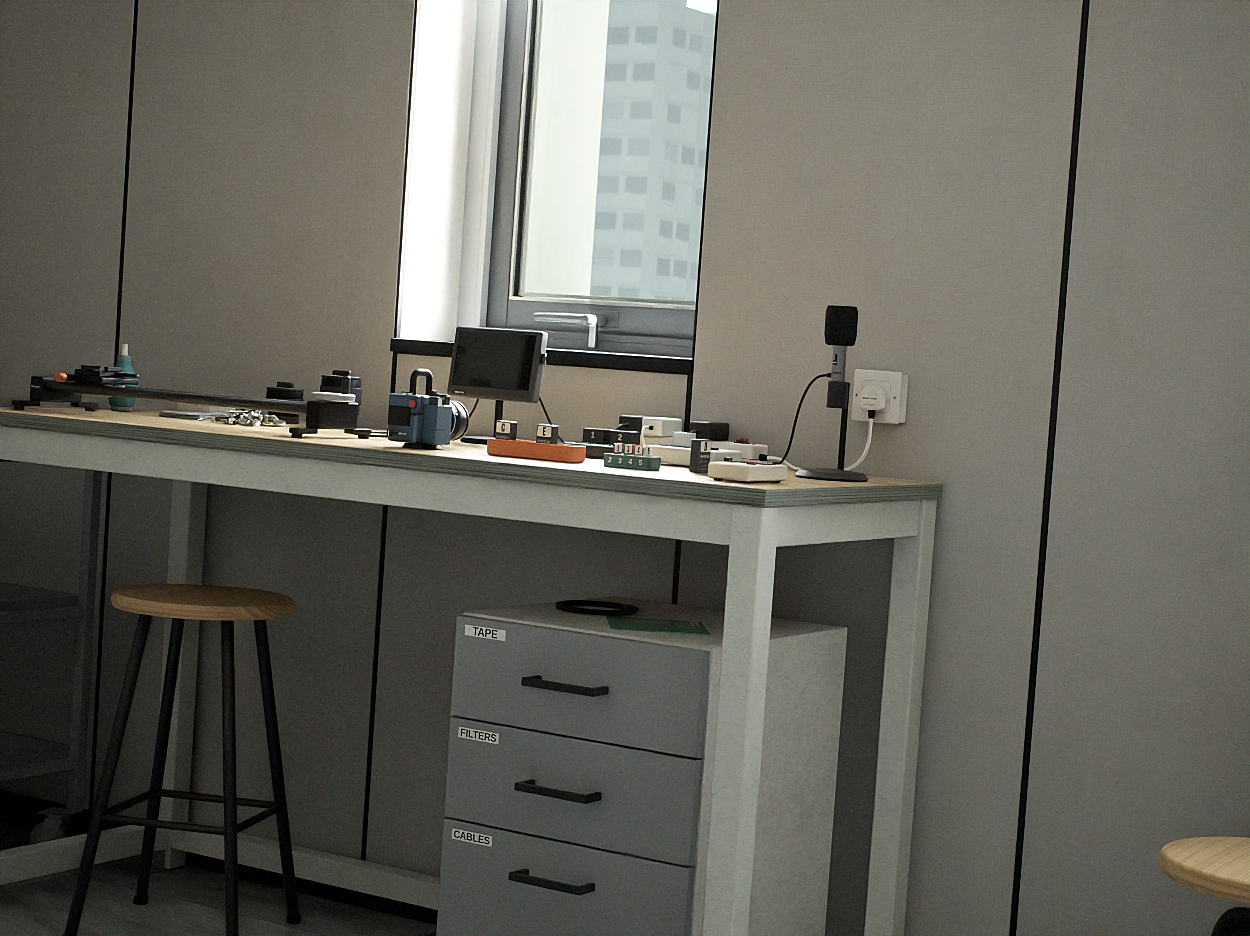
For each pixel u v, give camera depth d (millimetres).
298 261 4304
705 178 3836
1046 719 3522
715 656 3232
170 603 3790
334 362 4261
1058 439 3507
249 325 4370
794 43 3742
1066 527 3502
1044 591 3522
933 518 3587
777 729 3418
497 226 4324
